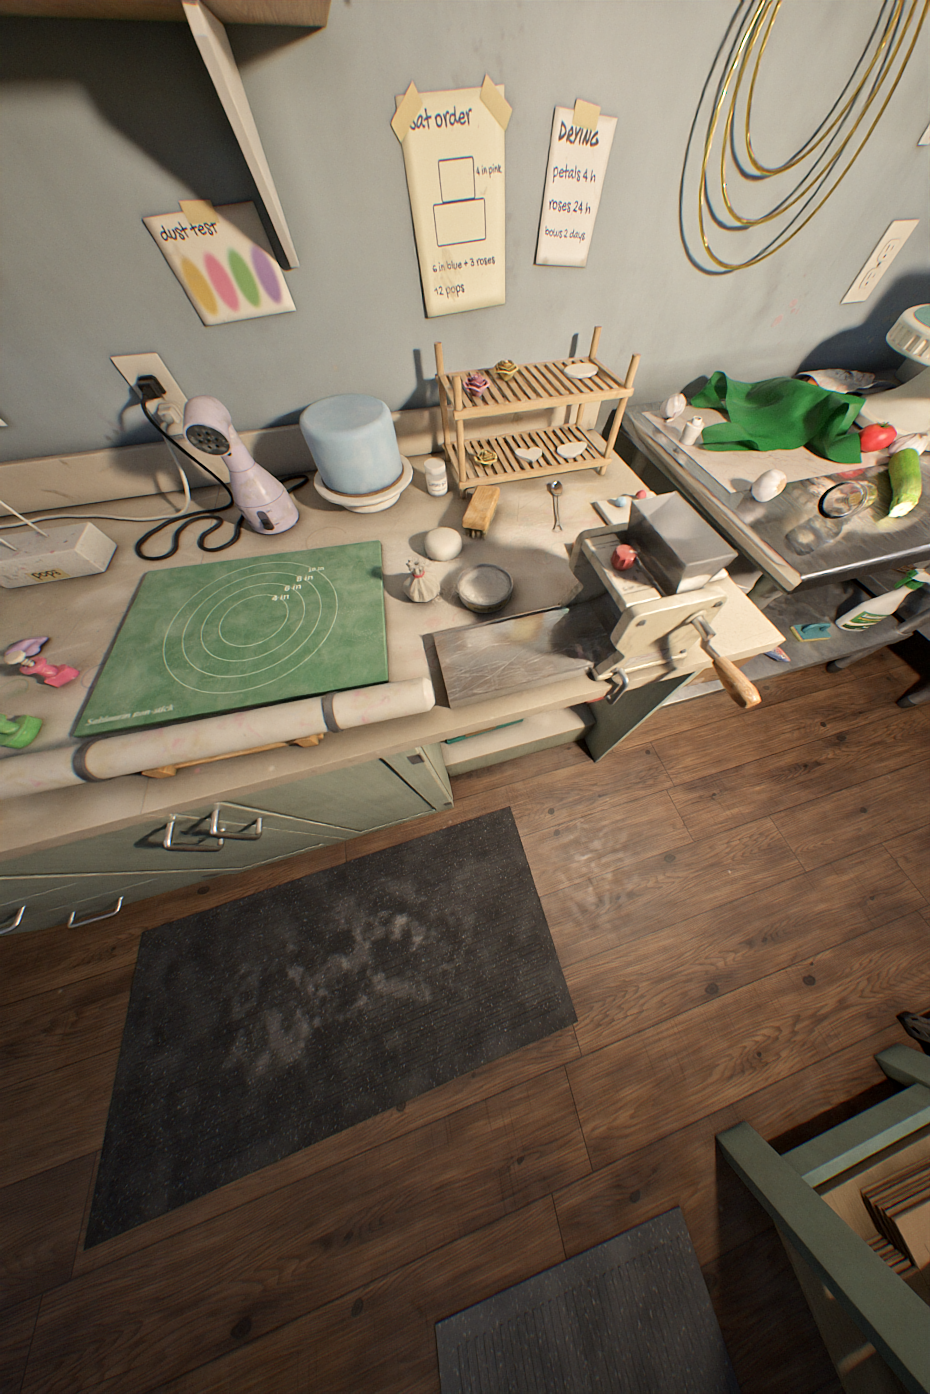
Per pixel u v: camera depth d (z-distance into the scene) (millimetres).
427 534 580
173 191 434
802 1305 690
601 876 1080
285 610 514
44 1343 670
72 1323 681
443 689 453
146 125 396
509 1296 694
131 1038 889
